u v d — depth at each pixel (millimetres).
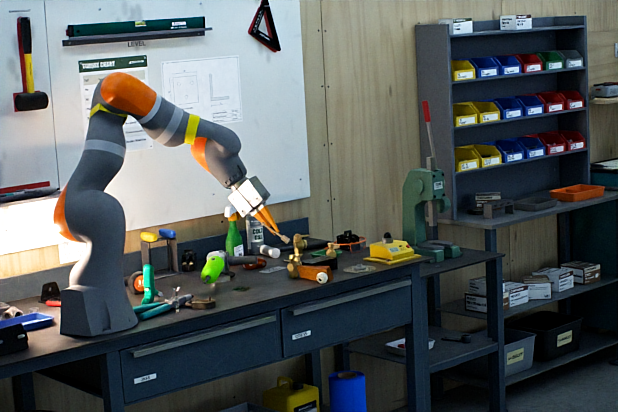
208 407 4977
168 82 4661
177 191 4736
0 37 4179
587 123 6181
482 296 5593
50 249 4428
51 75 4326
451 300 5905
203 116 4784
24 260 4361
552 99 6084
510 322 6061
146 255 4576
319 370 5258
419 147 5662
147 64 4592
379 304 4588
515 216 5580
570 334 5998
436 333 5500
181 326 3986
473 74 5569
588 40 6428
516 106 5846
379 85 5456
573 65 6061
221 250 4501
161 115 3947
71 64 4375
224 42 4821
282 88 5039
